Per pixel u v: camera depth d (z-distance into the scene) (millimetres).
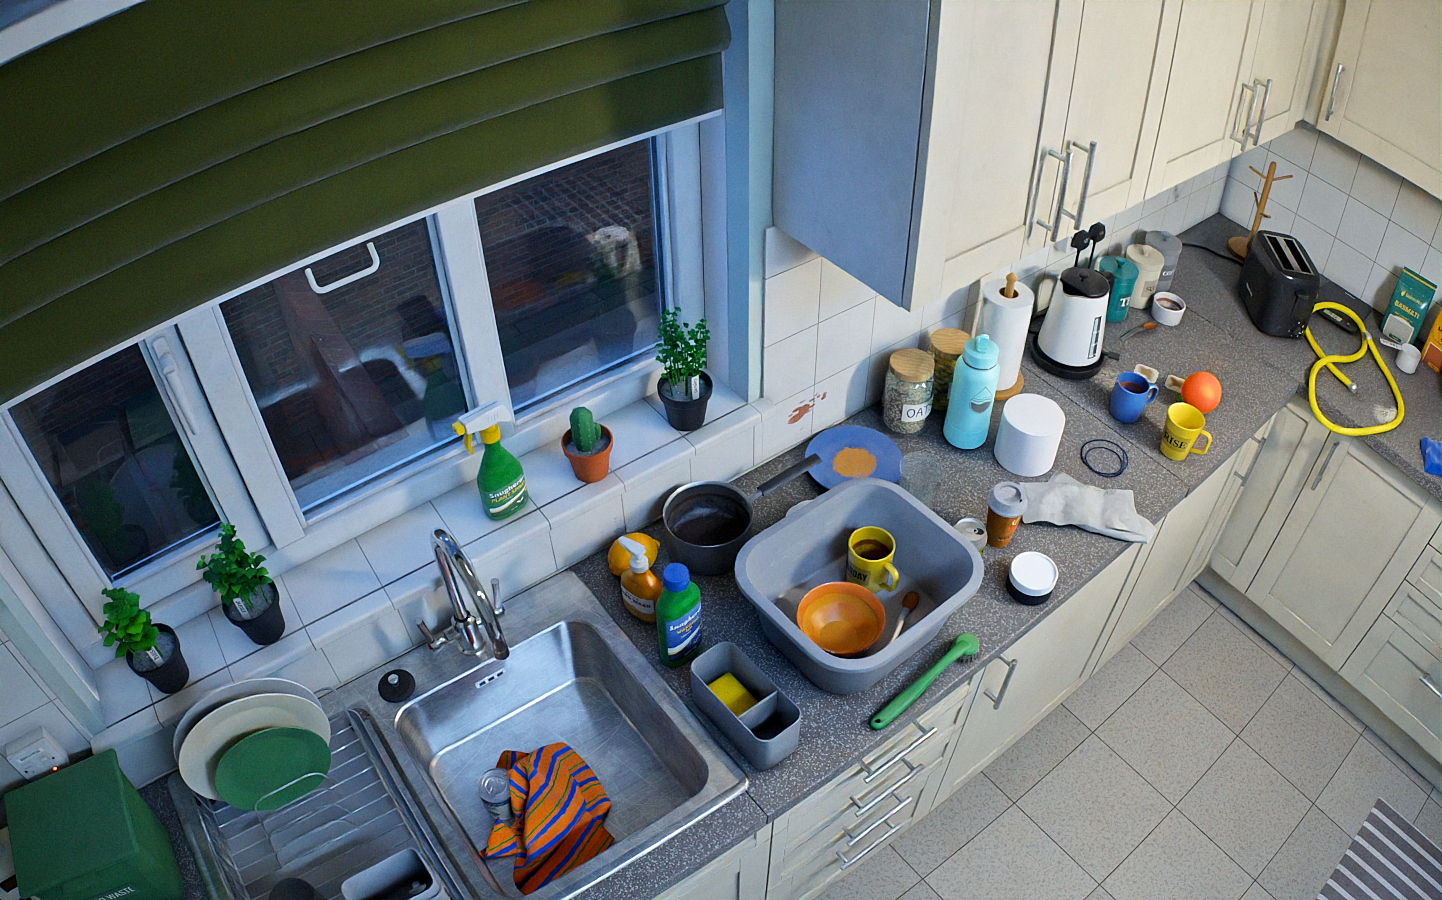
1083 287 2014
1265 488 2369
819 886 1967
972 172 1311
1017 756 2408
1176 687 2523
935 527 1625
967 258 1414
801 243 1653
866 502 1714
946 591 1645
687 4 1243
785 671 1591
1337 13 1823
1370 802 2149
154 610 1407
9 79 769
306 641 1437
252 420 1345
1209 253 2546
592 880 1317
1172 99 1540
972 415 1898
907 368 1906
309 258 1155
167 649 1330
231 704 1222
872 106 1263
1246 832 2155
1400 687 2132
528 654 1664
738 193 1548
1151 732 2422
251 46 924
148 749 1367
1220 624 2672
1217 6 1478
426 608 1602
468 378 1588
